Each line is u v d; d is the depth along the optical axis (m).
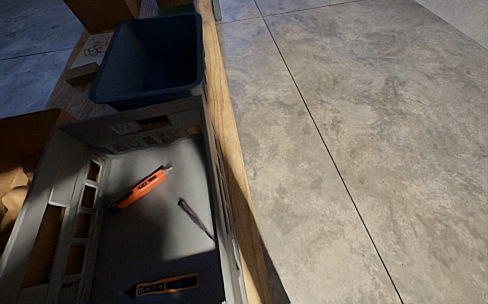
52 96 0.617
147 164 0.452
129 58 0.576
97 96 0.415
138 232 0.374
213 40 0.732
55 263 0.283
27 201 0.266
